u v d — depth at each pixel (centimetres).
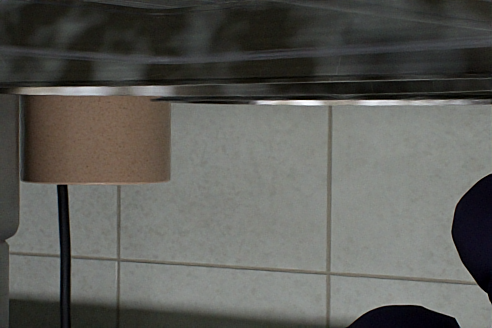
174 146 69.7
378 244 64.2
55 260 73.8
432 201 62.7
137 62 28.9
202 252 69.1
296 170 66.2
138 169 54.0
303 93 34.9
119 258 71.7
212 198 68.7
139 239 71.0
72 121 53.0
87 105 52.9
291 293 66.6
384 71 24.9
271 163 66.9
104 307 72.3
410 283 63.5
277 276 67.0
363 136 64.3
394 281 63.9
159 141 55.1
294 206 66.3
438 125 62.4
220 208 68.4
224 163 68.2
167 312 70.3
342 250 65.1
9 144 51.2
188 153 69.3
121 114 53.4
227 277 68.4
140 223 70.9
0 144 50.6
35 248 74.5
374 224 64.2
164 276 70.3
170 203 69.9
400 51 24.9
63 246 62.6
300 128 66.0
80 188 72.8
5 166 51.0
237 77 27.2
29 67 30.2
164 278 70.3
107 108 53.1
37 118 53.9
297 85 34.9
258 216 67.4
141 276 71.1
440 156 62.4
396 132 63.4
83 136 53.0
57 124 53.2
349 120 64.6
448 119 62.1
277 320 67.1
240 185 67.8
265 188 67.1
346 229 65.0
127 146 53.6
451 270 62.4
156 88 36.6
